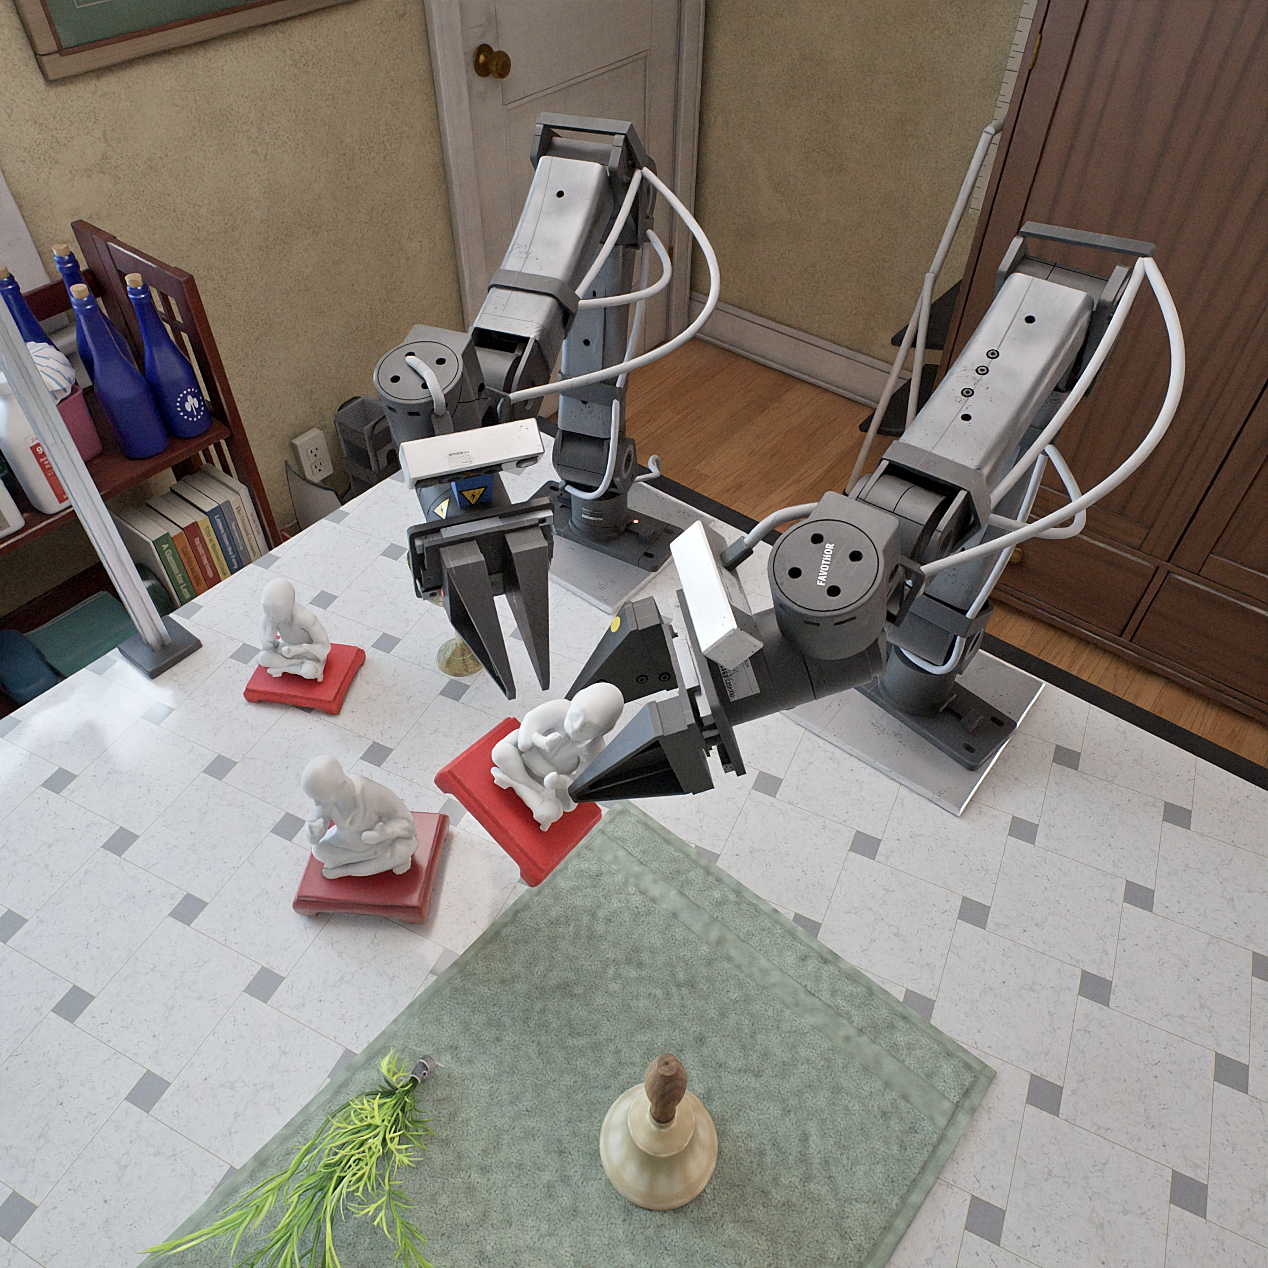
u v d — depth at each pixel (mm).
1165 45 1441
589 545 1100
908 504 582
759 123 2579
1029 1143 681
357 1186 614
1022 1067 717
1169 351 1682
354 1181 659
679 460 2653
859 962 773
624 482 1033
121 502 1822
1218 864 836
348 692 965
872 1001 747
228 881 820
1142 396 1754
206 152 1648
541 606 642
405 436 648
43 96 1420
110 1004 746
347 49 1765
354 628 1026
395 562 1099
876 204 2503
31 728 932
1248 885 822
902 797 882
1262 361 1594
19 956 773
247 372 1911
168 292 1381
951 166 2330
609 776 596
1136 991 757
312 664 932
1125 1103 700
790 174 2607
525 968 763
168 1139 680
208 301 1776
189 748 916
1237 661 1925
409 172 1999
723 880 818
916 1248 637
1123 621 2037
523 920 792
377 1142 632
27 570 1736
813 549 505
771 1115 689
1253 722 2027
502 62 1982
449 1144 675
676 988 753
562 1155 670
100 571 1725
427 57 1907
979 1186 662
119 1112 692
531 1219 643
